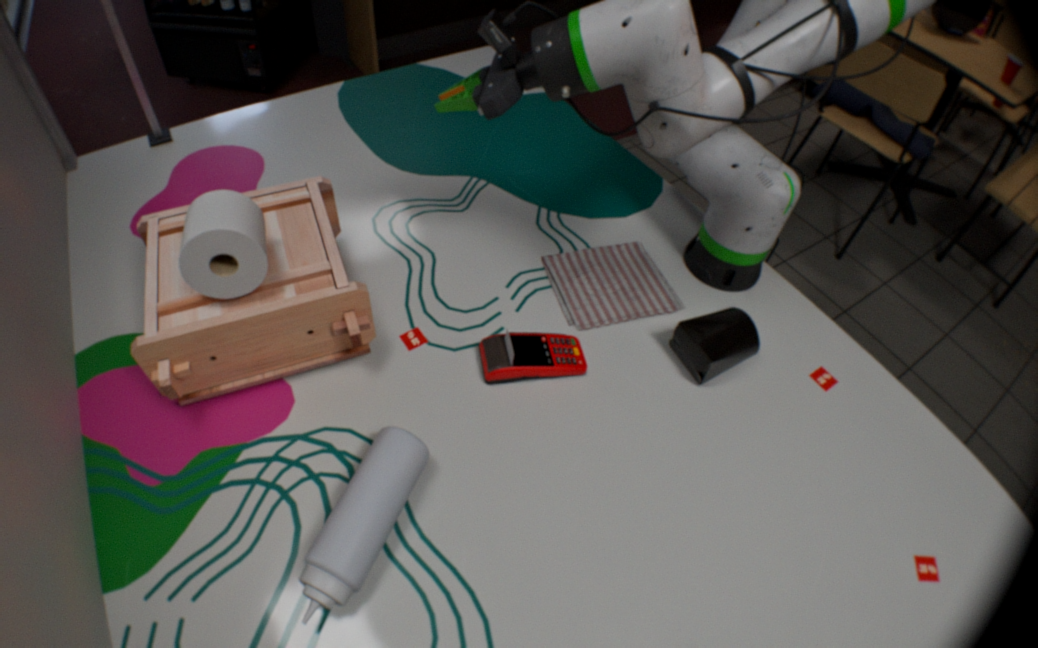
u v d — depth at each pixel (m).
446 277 1.078
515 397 0.899
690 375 0.926
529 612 0.688
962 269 2.101
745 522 0.759
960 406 1.669
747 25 0.897
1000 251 2.180
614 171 1.306
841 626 0.656
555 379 0.922
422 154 1.352
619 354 0.956
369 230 1.168
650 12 0.608
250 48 2.720
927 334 1.875
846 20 0.658
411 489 0.755
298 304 0.810
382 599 0.699
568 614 0.685
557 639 0.666
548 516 0.771
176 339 0.776
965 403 1.676
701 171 0.990
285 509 0.777
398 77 1.612
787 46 0.680
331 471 0.816
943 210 2.359
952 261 2.132
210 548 0.738
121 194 1.257
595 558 0.732
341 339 0.904
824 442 0.838
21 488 0.601
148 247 0.891
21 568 0.530
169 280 0.842
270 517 0.769
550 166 1.318
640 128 0.737
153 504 0.777
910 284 2.043
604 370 0.934
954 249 2.182
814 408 0.879
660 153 0.743
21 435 0.652
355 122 1.449
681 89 0.660
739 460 0.822
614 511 0.775
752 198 0.909
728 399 0.894
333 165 1.322
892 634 0.641
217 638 0.661
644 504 0.781
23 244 0.888
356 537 0.677
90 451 0.830
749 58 0.681
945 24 1.965
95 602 0.659
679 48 0.625
